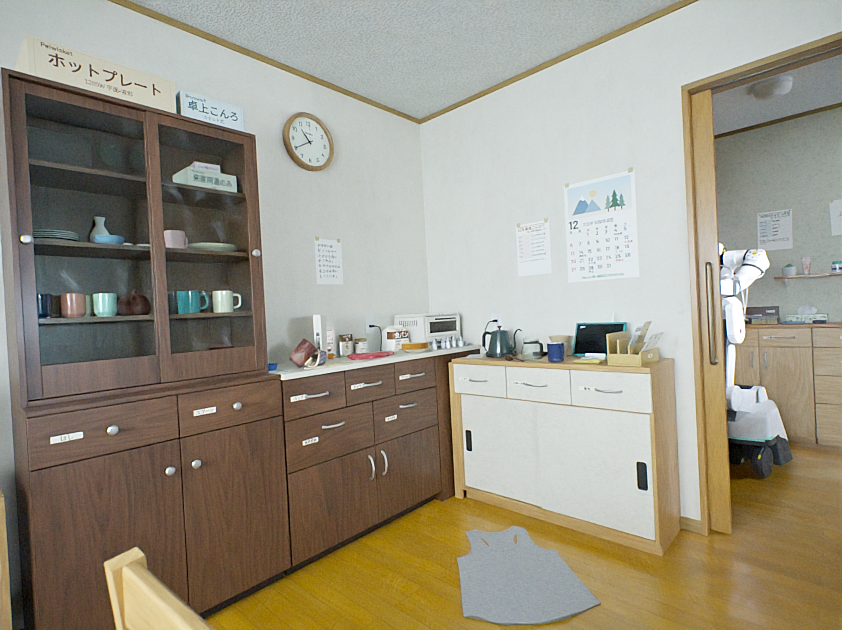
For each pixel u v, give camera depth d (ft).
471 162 9.240
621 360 6.250
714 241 6.543
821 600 5.098
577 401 6.661
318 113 8.163
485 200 9.045
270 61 7.450
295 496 6.054
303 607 5.446
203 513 5.182
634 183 7.105
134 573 1.623
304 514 6.146
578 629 4.840
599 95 7.423
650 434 6.054
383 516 7.191
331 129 8.365
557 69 7.898
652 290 6.997
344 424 6.686
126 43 5.961
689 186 6.561
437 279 10.004
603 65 7.359
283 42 7.047
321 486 6.359
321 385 6.412
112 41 5.845
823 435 10.137
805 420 10.339
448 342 8.712
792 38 5.744
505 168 8.698
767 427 8.424
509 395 7.461
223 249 6.057
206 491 5.214
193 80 6.575
